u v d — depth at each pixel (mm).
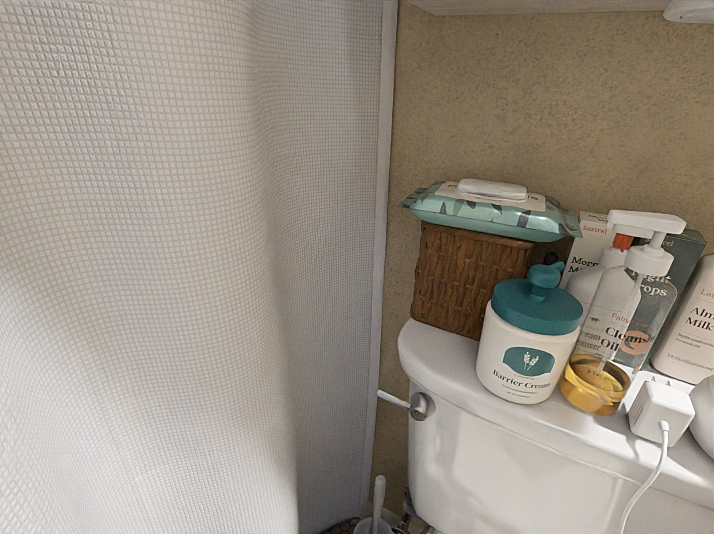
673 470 343
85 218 300
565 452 388
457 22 479
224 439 430
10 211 269
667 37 394
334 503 937
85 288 320
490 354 400
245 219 359
